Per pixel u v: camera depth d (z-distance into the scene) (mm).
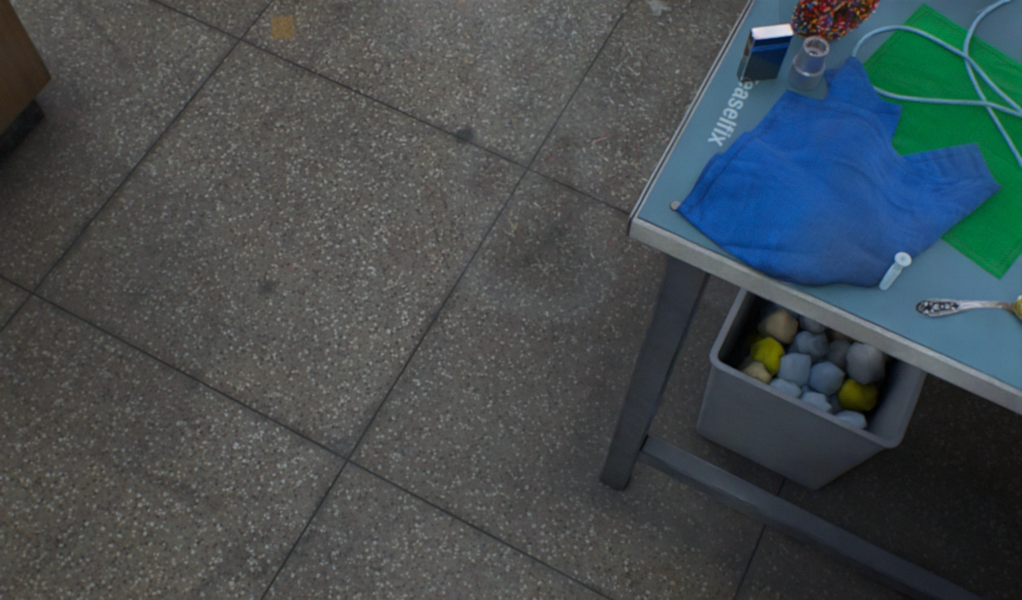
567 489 1622
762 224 931
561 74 1978
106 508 1596
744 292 1441
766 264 921
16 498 1600
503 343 1730
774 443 1537
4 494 1602
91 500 1601
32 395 1674
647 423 1362
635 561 1575
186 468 1626
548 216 1840
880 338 917
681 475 1462
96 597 1537
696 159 982
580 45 2010
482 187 1864
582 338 1737
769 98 1015
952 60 1039
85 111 1920
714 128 998
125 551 1568
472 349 1724
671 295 1070
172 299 1754
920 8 1068
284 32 2010
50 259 1784
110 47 1987
